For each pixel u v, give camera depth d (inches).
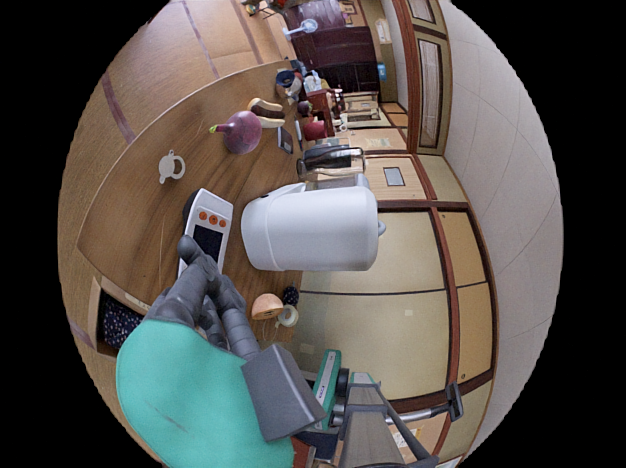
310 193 11.33
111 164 9.43
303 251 10.59
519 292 14.11
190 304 2.06
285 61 17.61
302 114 23.10
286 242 10.72
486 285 32.12
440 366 28.15
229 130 7.84
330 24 63.89
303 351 44.87
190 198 6.81
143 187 4.32
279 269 12.34
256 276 13.35
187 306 1.97
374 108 90.13
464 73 20.47
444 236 47.63
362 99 86.97
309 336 47.05
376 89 106.58
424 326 37.17
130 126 11.26
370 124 104.97
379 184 70.34
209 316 4.57
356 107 93.00
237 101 9.95
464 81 23.71
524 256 13.77
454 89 33.91
